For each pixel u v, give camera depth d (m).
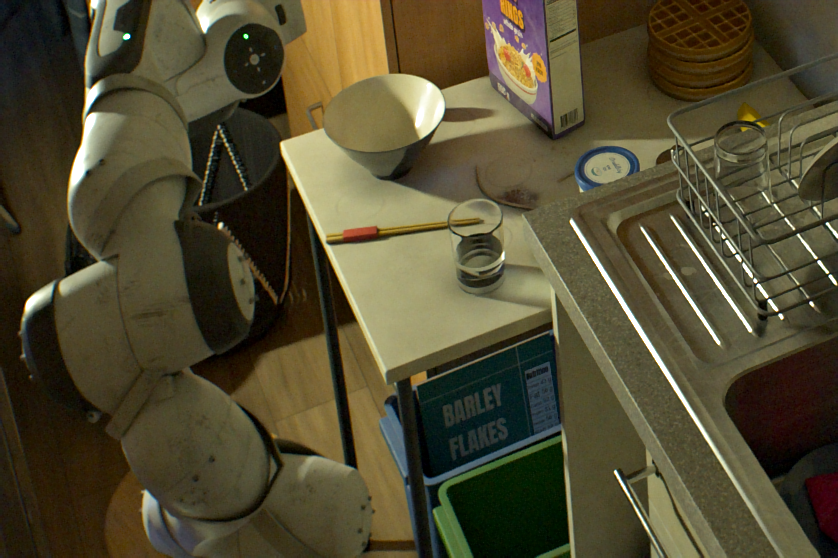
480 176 2.784
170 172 1.793
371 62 3.073
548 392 3.240
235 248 1.775
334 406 3.543
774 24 3.023
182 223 1.769
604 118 2.892
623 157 2.613
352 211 2.727
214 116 2.096
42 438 3.506
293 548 1.962
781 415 2.223
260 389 3.587
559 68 2.799
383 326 2.528
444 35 2.981
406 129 2.832
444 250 2.650
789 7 2.952
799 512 2.200
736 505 2.010
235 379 3.611
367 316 2.545
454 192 2.755
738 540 1.972
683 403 2.135
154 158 1.797
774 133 2.540
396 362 2.471
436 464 3.172
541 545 3.092
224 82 2.053
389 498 3.354
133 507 2.710
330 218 2.716
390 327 2.526
